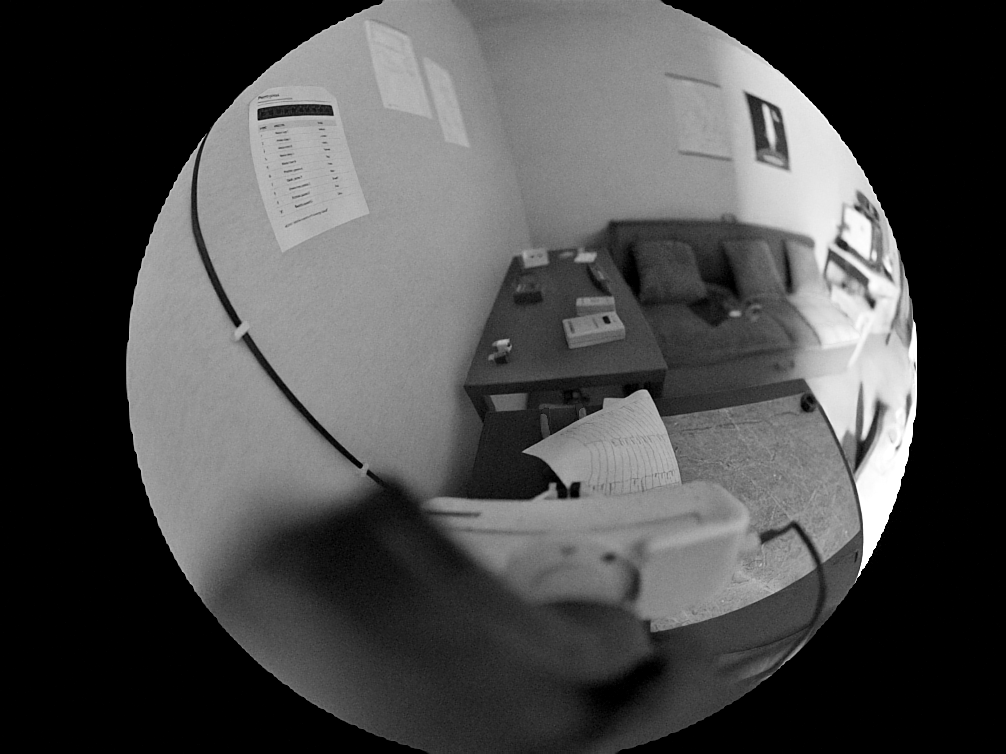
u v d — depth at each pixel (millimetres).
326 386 207
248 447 116
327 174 179
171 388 54
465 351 544
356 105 179
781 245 1113
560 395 940
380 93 211
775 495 197
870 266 555
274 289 147
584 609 56
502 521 135
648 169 1207
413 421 346
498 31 600
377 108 220
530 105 1020
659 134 1022
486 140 793
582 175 1315
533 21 524
